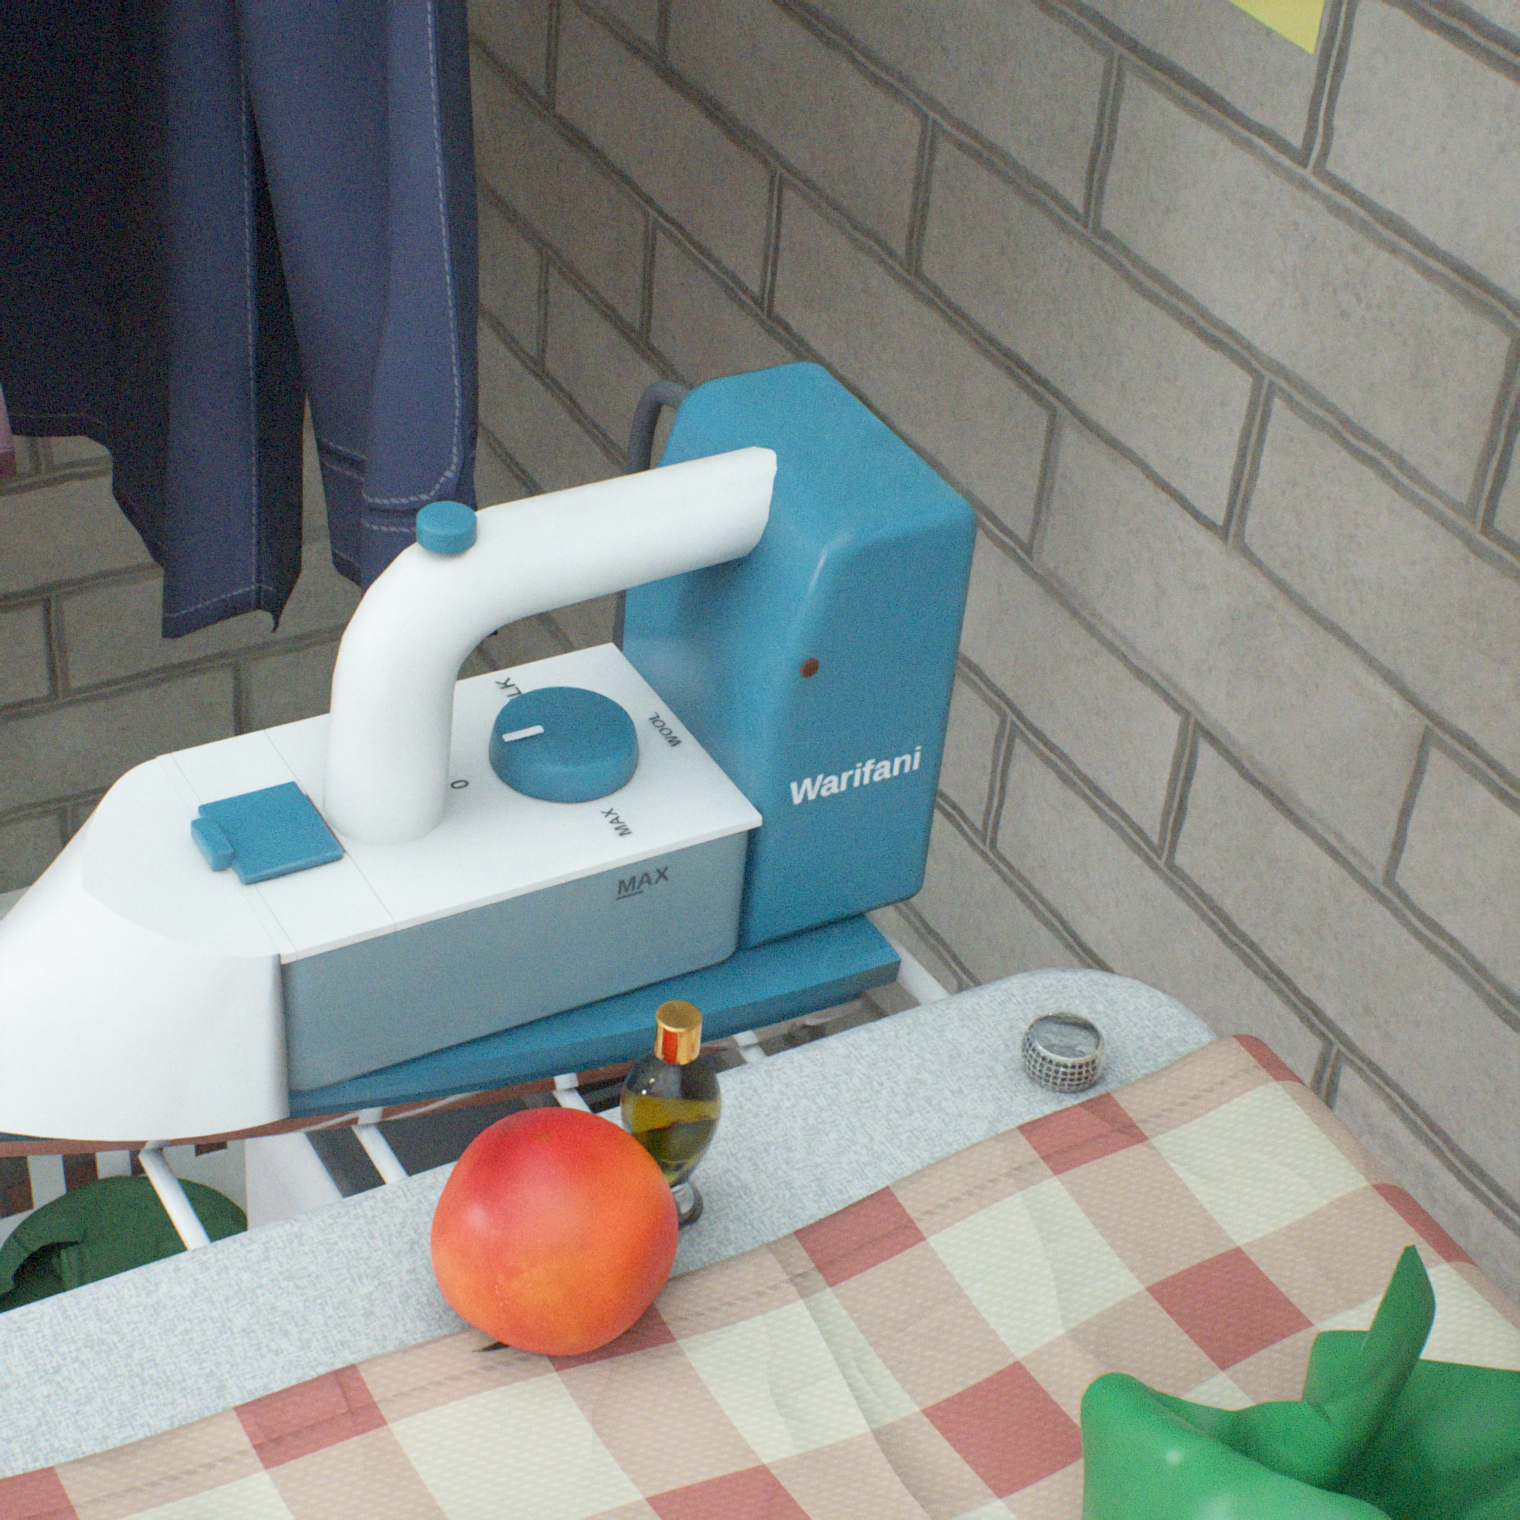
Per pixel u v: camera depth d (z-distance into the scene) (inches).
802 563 28.83
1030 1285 27.70
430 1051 29.53
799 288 51.91
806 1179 28.64
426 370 35.42
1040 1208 28.49
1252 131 39.81
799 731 29.61
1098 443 44.87
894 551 28.82
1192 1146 29.32
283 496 40.90
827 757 30.05
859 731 30.07
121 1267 68.07
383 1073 29.39
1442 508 38.27
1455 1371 25.73
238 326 37.30
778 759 29.74
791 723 29.48
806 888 31.06
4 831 68.36
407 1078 29.51
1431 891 40.42
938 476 29.46
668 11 53.67
